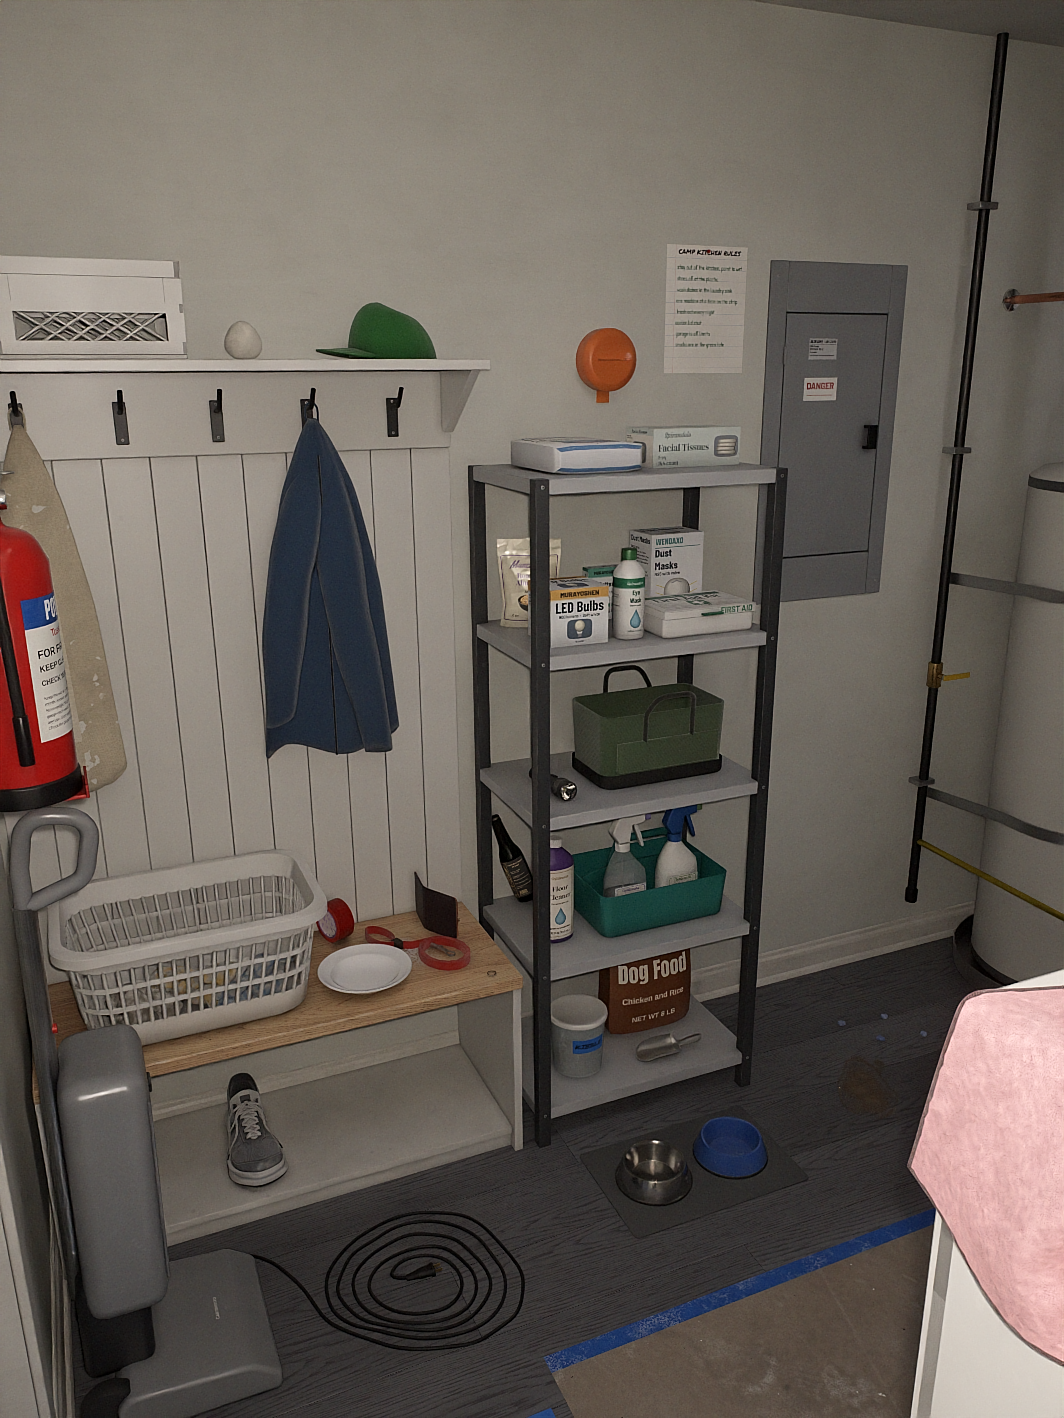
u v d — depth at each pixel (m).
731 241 2.547
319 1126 2.529
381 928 2.560
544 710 2.226
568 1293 2.140
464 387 2.208
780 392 2.701
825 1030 2.986
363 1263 2.208
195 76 2.024
